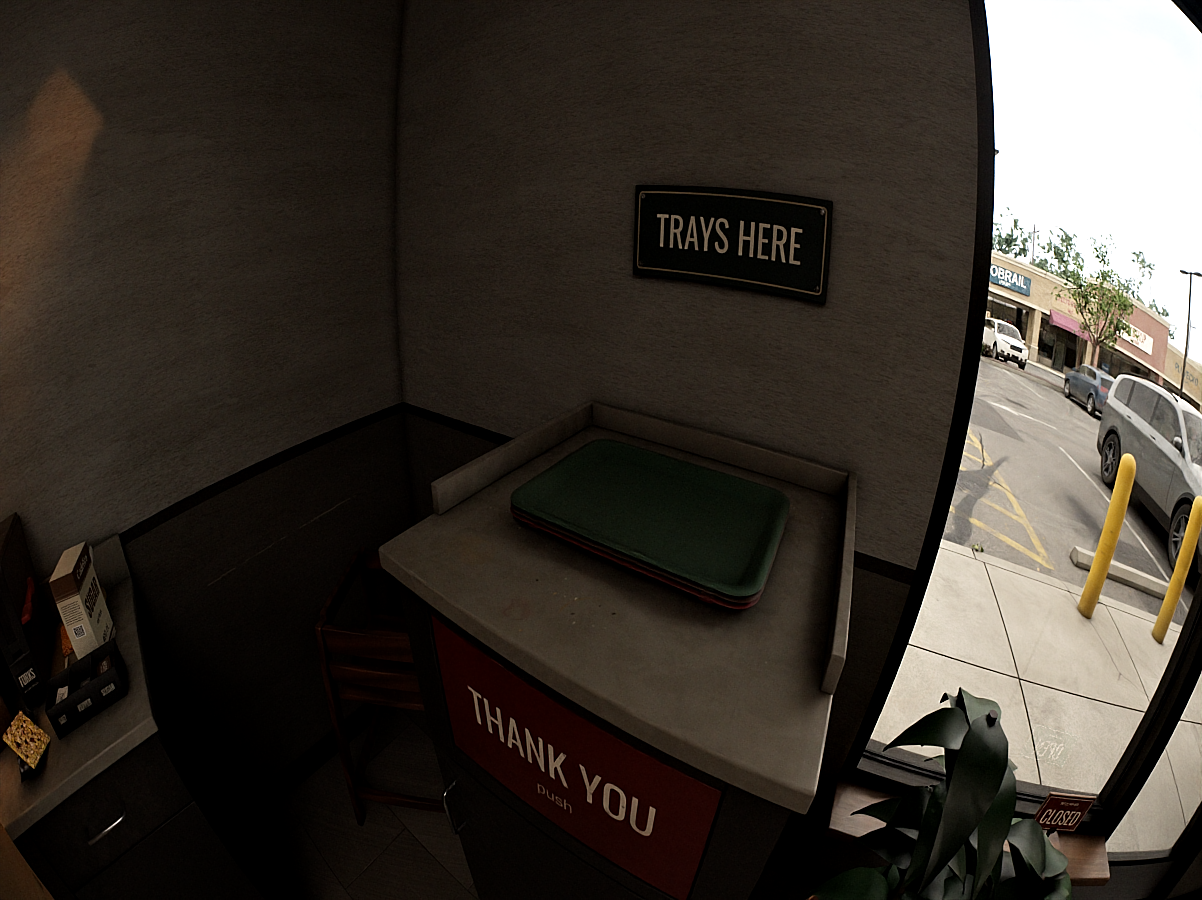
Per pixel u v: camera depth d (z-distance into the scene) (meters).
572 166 0.971
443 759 0.785
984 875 0.259
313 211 1.078
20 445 0.363
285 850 1.058
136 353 0.681
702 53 0.745
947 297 0.635
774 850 1.169
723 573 0.596
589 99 0.900
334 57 0.964
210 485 0.946
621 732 0.478
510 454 0.859
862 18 0.559
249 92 0.774
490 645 0.529
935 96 0.536
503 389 1.262
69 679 0.354
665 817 0.485
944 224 0.602
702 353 0.934
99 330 0.564
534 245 1.084
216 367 0.913
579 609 0.557
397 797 1.211
